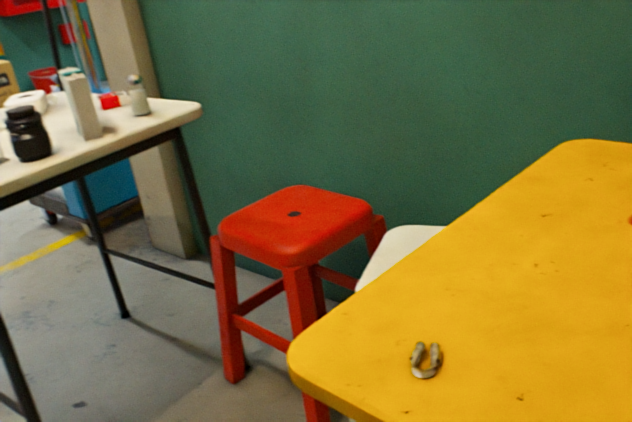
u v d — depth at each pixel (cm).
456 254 62.7
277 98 170.2
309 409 137.5
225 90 183.1
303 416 146.1
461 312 53.6
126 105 143.7
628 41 107.8
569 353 47.1
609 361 45.8
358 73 148.7
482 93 129.8
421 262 62.2
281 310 188.4
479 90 129.9
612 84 112.4
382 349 50.3
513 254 61.3
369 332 52.6
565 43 114.8
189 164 140.3
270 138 178.7
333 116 159.5
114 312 199.4
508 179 133.9
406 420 42.9
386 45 140.4
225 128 190.3
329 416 139.4
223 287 147.4
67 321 198.0
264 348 172.1
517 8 118.0
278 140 176.8
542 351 47.7
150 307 199.5
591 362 45.9
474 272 59.2
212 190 208.1
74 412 157.6
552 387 44.1
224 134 191.8
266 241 131.0
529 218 67.9
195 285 208.8
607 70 112.0
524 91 123.7
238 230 137.6
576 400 42.6
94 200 242.3
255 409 150.3
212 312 192.2
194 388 160.3
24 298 215.4
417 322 53.1
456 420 42.3
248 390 156.9
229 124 188.2
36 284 223.7
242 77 176.0
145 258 231.8
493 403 43.4
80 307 205.0
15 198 110.5
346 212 139.1
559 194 72.4
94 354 179.6
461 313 53.5
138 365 172.2
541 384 44.5
